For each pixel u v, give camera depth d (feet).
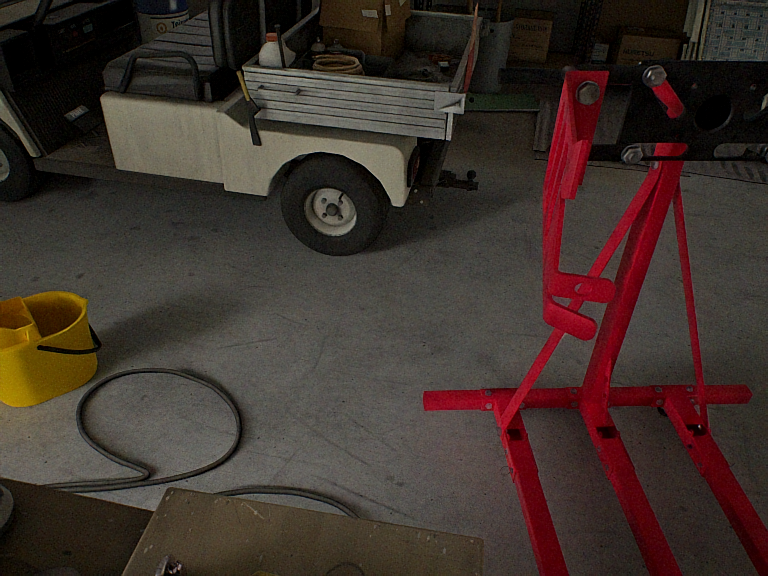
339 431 6.618
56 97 9.819
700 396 6.170
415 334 7.909
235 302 8.319
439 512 5.876
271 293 8.500
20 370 6.437
